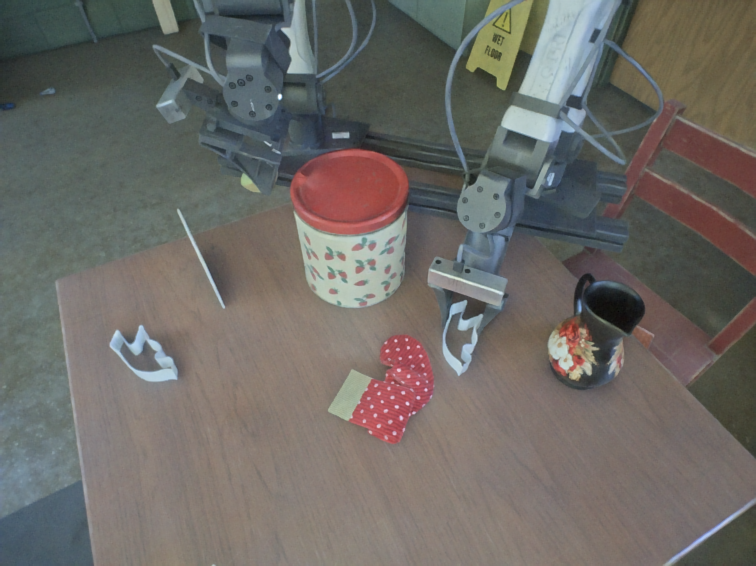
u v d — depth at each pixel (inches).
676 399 26.32
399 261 29.20
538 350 28.20
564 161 30.39
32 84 102.27
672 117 37.84
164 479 23.62
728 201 80.21
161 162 86.08
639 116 95.54
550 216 32.50
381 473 23.84
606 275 47.05
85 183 82.49
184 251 32.92
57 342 62.93
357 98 99.19
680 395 26.46
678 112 37.67
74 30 111.26
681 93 89.49
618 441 24.87
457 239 33.70
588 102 98.59
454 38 107.03
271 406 26.00
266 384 26.80
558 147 29.53
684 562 47.55
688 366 40.89
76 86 101.80
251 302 30.28
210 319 29.47
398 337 28.52
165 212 78.12
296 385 26.77
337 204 25.83
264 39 19.52
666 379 27.06
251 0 19.72
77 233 75.15
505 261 32.45
